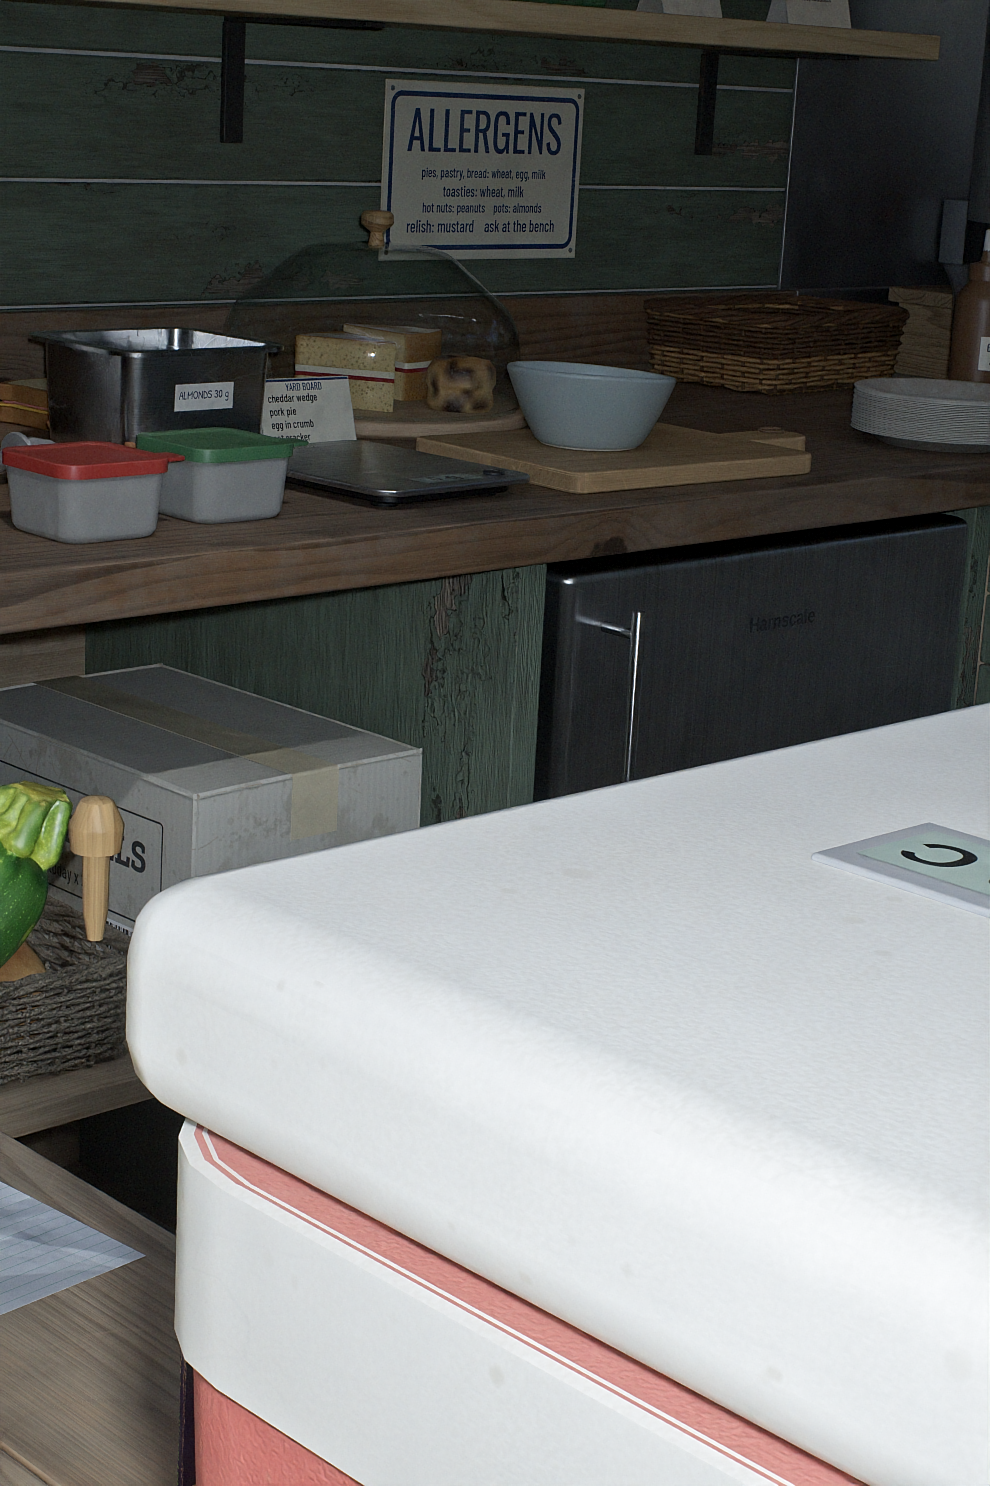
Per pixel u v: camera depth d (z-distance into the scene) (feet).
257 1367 1.376
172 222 8.232
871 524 7.639
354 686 7.131
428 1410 1.272
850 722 7.657
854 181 10.522
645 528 6.722
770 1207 1.089
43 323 7.815
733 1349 1.106
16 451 5.783
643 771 7.038
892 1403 1.043
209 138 8.264
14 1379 2.892
